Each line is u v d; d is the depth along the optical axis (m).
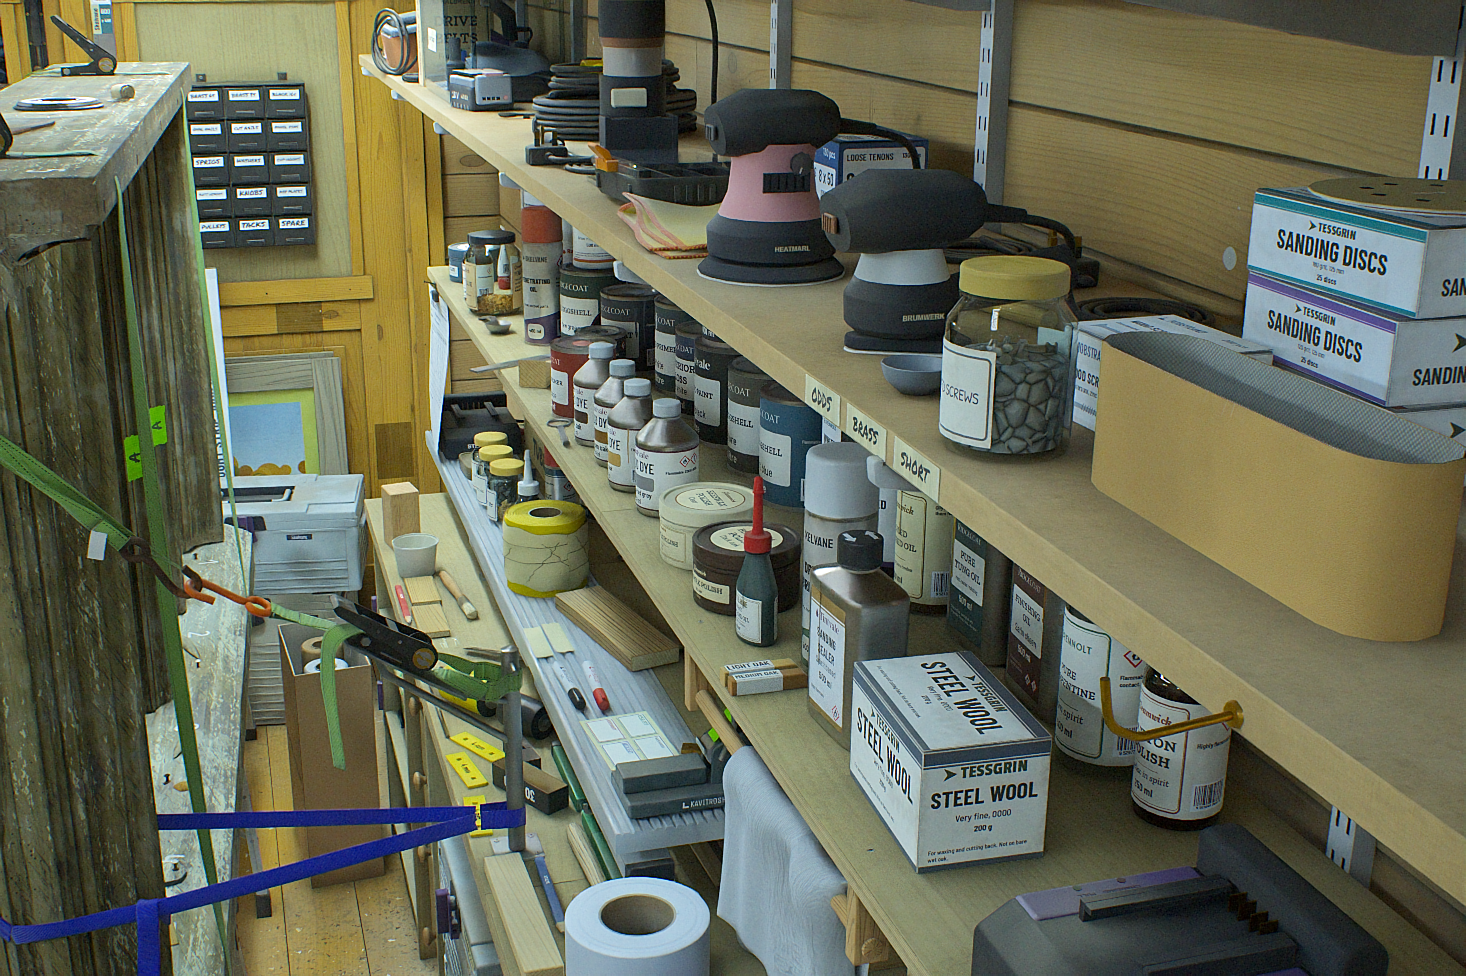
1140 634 0.700
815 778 1.285
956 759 1.131
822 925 1.264
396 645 1.877
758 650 1.516
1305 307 0.890
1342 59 1.120
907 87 1.823
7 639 1.765
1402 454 0.706
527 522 2.501
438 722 2.418
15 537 1.743
